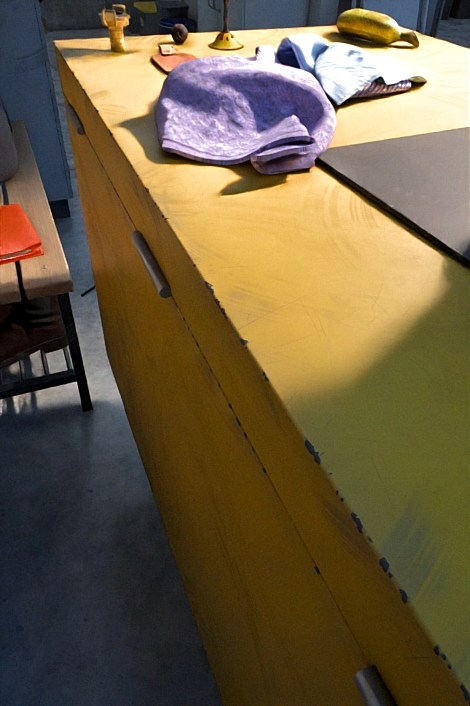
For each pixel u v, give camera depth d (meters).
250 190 0.437
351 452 0.237
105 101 0.605
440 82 0.697
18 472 1.288
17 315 1.326
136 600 1.065
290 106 0.525
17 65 1.865
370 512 0.214
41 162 2.089
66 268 1.156
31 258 1.183
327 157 0.481
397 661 0.209
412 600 0.188
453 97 0.648
